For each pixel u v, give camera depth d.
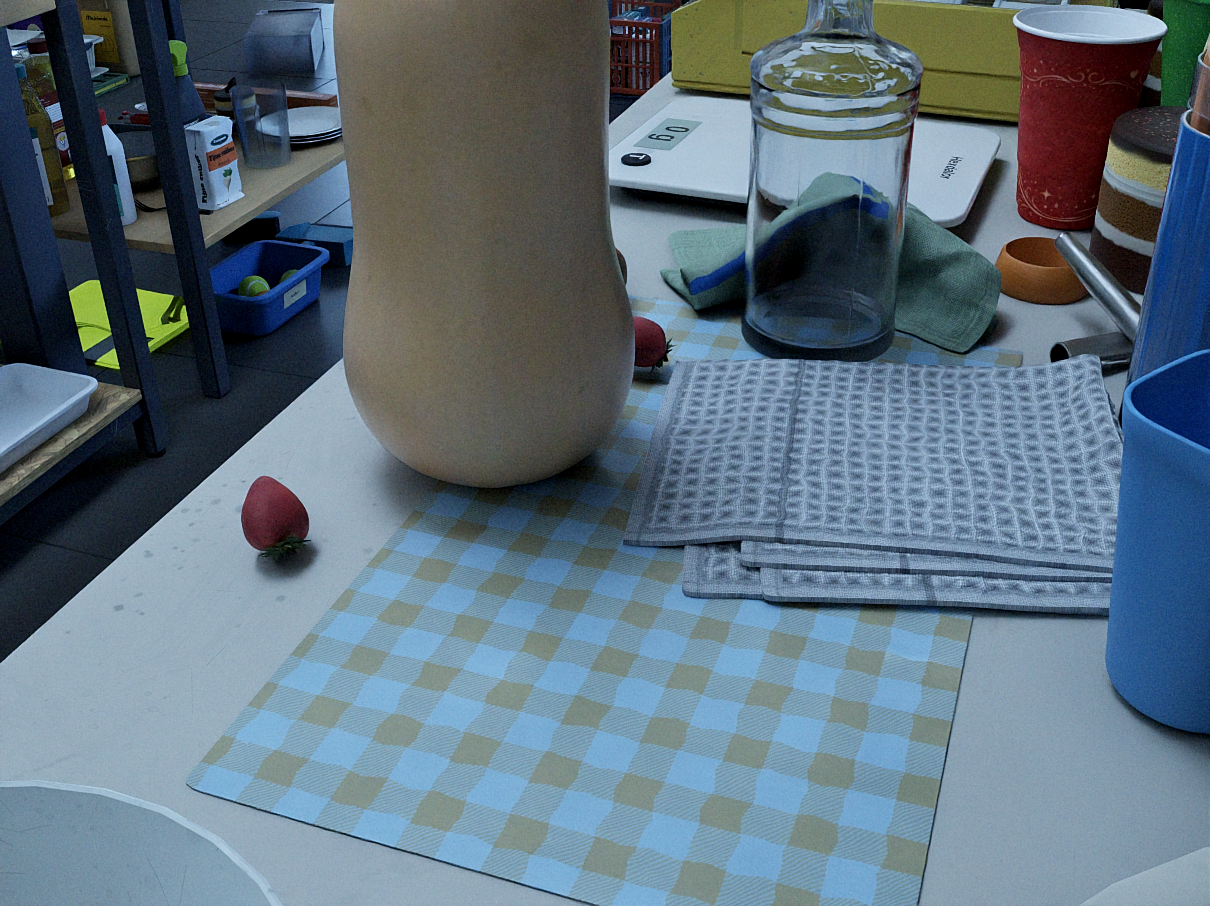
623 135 0.866
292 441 0.534
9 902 0.296
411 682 0.406
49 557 1.961
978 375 0.549
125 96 4.083
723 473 0.493
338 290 2.777
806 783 0.367
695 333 0.610
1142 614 0.369
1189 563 0.348
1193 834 0.348
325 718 0.393
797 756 0.376
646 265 0.681
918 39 0.864
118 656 0.419
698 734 0.385
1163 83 0.802
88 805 0.288
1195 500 0.338
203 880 0.279
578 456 0.486
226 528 0.481
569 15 0.403
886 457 0.498
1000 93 0.862
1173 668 0.367
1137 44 0.650
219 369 2.354
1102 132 0.680
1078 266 0.595
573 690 0.402
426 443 0.463
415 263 0.435
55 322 2.272
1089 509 0.467
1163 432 0.338
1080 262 0.594
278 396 2.381
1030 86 0.688
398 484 0.505
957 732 0.384
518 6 0.393
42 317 2.240
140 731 0.390
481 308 0.438
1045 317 0.623
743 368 0.563
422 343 0.445
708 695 0.399
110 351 2.533
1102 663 0.409
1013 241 0.659
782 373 0.556
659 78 3.877
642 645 0.420
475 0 0.389
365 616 0.434
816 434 0.513
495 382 0.447
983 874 0.339
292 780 0.371
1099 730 0.384
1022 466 0.492
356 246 0.457
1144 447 0.346
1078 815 0.356
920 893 0.334
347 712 0.395
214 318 2.313
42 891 0.295
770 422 0.522
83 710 0.398
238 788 0.368
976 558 0.445
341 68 0.421
